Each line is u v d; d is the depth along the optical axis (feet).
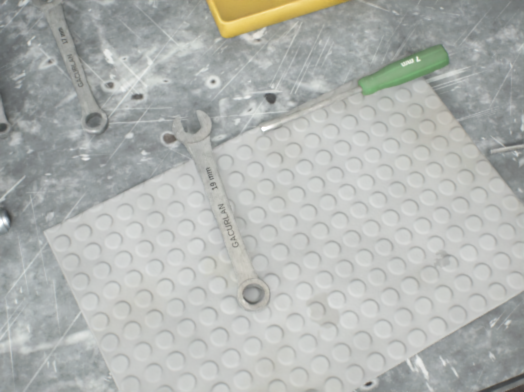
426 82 2.951
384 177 2.779
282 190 2.761
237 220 2.713
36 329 2.566
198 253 2.661
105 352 2.517
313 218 2.713
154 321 2.560
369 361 2.496
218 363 2.498
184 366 2.495
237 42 3.055
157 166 2.823
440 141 2.840
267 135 2.858
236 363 2.498
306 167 2.800
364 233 2.687
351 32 3.071
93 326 2.555
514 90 2.948
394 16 3.102
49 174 2.813
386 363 2.493
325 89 2.958
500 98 2.933
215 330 2.545
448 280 2.611
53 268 2.658
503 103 2.923
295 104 2.930
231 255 2.633
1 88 2.974
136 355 2.512
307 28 3.081
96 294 2.602
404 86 2.944
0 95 2.946
